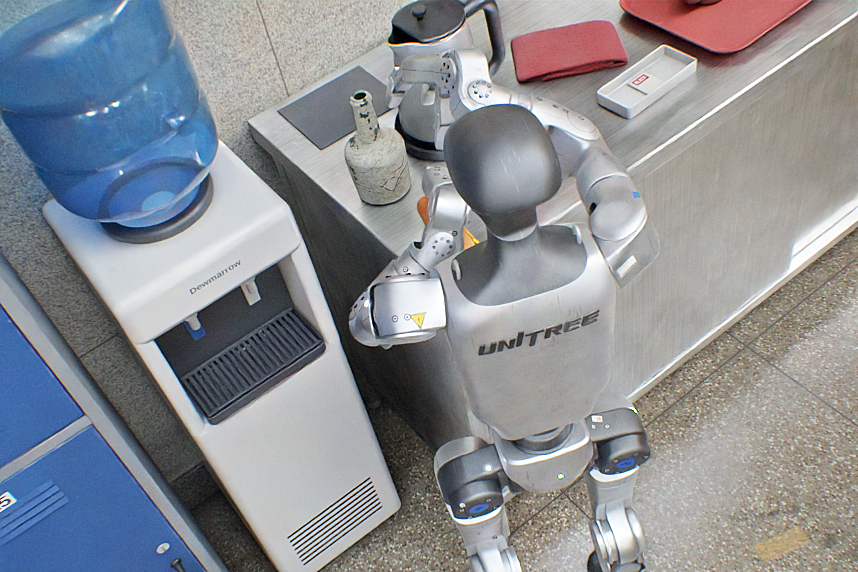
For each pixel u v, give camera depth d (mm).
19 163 1546
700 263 1910
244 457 1720
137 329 1406
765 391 2232
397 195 1526
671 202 1709
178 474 2198
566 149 1233
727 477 2104
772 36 1658
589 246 1096
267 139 1702
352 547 2142
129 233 1438
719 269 1978
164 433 2095
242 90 1727
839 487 2046
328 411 1796
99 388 1801
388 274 1281
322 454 1860
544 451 1339
